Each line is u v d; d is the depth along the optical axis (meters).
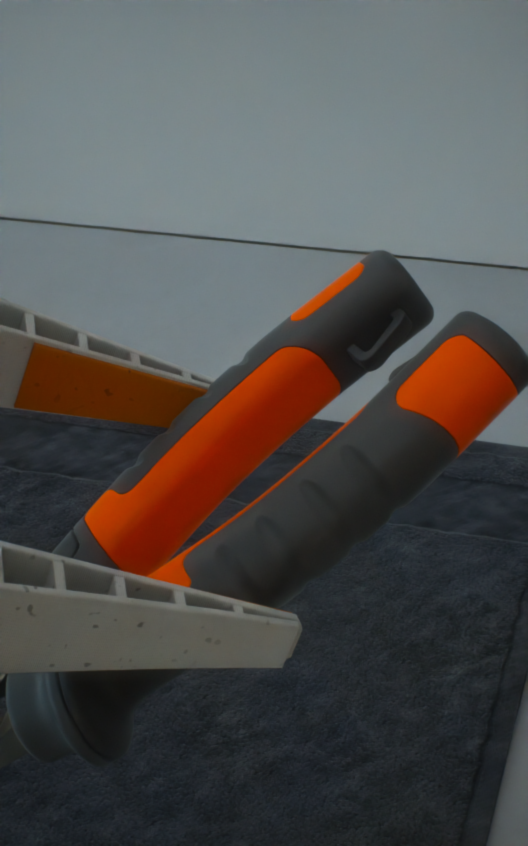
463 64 1.075
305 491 0.435
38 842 0.816
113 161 1.150
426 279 1.127
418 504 0.972
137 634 0.418
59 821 0.825
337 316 0.474
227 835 0.817
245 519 0.438
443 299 1.112
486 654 0.893
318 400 0.478
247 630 0.426
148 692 0.441
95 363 0.484
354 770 0.842
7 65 1.131
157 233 1.412
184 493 0.471
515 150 1.095
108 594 0.420
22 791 0.838
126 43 1.109
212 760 0.848
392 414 0.436
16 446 1.014
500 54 1.067
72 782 0.841
